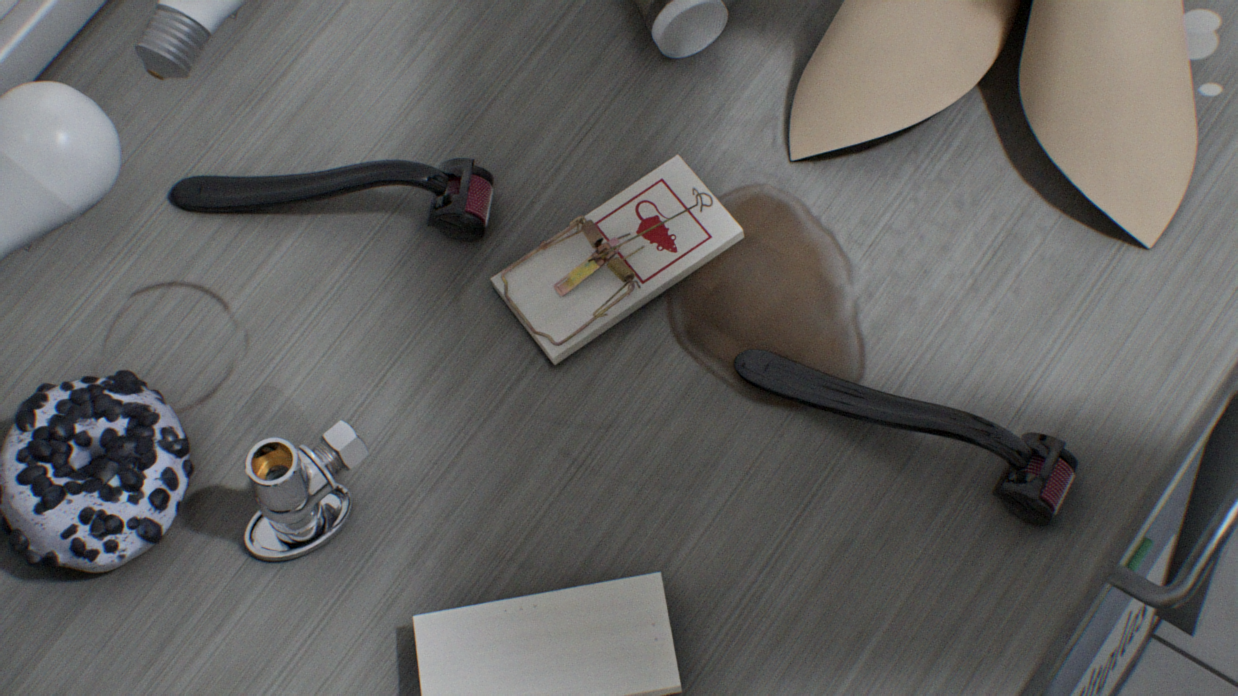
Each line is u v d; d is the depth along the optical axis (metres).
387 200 1.010
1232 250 0.957
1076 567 0.901
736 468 0.935
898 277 0.967
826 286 0.967
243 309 0.992
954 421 0.899
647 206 0.986
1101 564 0.902
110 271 1.008
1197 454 1.467
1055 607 0.895
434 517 0.938
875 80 0.969
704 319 0.967
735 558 0.917
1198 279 0.952
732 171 0.999
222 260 1.004
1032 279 0.960
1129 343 0.942
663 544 0.923
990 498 0.918
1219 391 0.937
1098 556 0.902
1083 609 0.914
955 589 0.902
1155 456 0.919
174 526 0.949
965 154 0.990
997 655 0.888
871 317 0.960
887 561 0.910
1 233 0.987
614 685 0.881
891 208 0.982
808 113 0.990
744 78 1.020
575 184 1.004
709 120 1.012
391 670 0.910
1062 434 0.927
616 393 0.956
